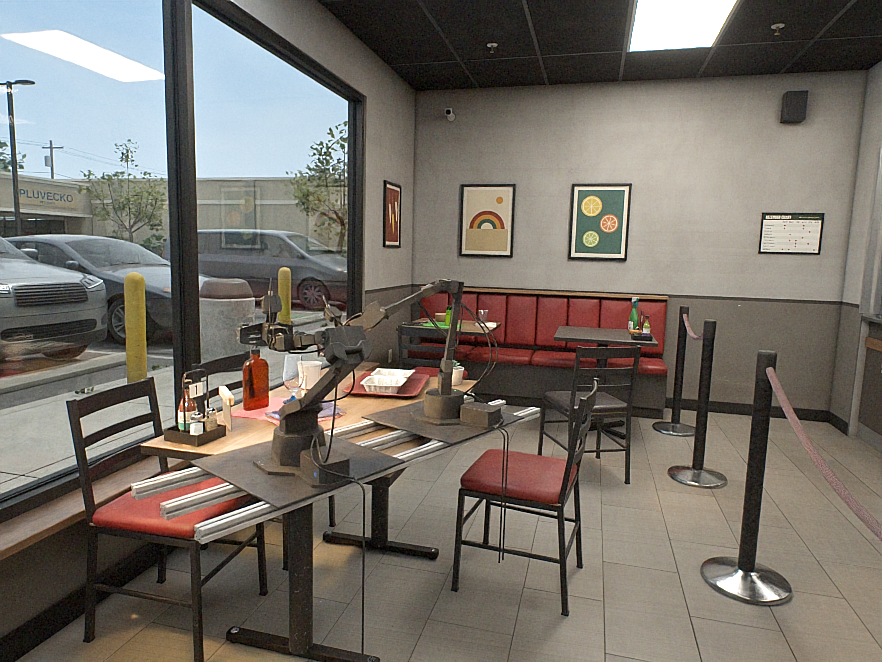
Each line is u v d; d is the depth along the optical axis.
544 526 2.846
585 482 3.414
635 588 2.332
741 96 4.728
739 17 3.586
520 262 5.345
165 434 1.706
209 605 2.149
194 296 2.603
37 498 1.909
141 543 2.351
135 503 1.920
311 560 1.847
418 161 5.484
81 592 2.064
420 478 3.410
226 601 2.176
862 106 4.522
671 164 4.921
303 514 1.803
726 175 4.823
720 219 4.873
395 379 2.432
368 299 4.578
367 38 4.104
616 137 5.009
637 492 3.290
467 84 5.156
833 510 3.119
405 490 3.232
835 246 4.678
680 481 3.438
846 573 2.487
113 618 2.061
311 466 1.334
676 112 4.866
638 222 5.042
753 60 4.346
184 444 1.681
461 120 5.336
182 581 2.299
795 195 4.710
